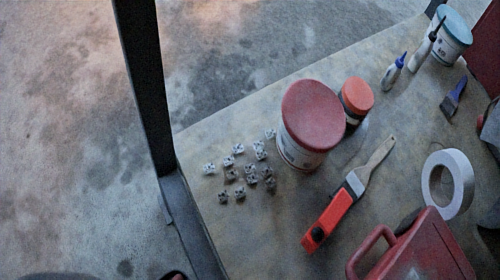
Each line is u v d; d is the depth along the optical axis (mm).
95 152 651
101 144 662
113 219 595
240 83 815
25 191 570
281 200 474
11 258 501
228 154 492
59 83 710
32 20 789
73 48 769
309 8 1023
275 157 506
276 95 564
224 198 452
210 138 499
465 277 390
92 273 537
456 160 444
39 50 744
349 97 527
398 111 611
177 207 456
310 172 506
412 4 1215
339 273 437
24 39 752
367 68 650
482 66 839
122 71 764
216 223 439
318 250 448
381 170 535
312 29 974
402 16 1144
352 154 538
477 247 499
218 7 938
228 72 825
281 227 455
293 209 471
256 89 816
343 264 445
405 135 585
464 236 505
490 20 762
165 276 475
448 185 552
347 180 497
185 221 449
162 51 817
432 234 415
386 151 544
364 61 658
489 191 569
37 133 637
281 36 928
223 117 521
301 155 456
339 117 461
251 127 523
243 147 503
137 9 239
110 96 723
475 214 533
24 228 536
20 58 720
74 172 619
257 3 981
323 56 925
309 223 465
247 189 472
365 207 495
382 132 576
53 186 593
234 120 523
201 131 502
